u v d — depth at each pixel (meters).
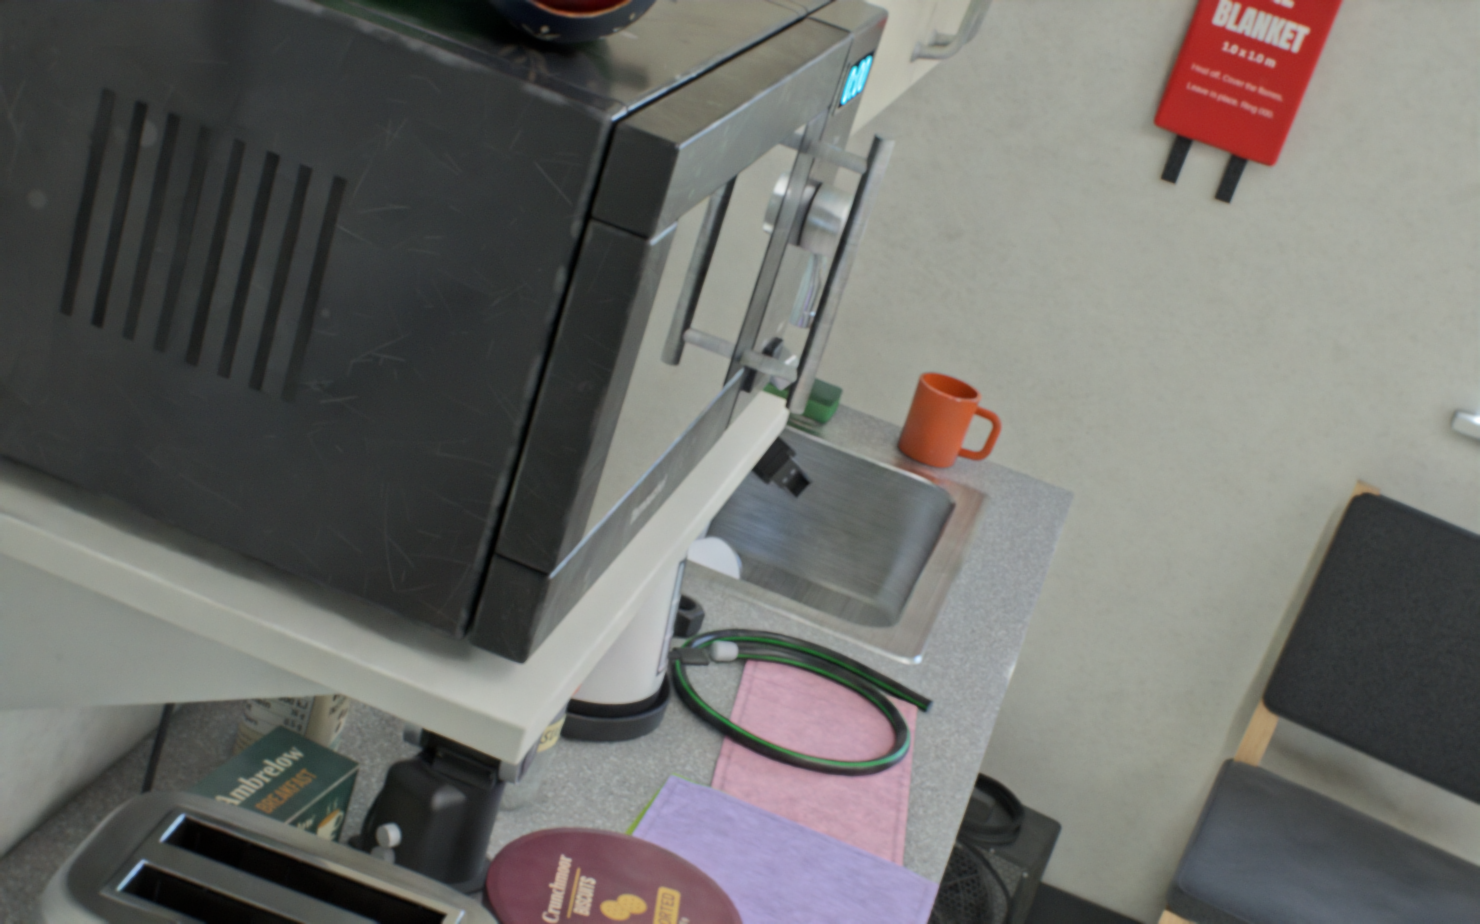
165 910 1.238
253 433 1.012
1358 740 3.192
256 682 1.104
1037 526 2.689
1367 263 3.126
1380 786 3.358
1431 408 3.166
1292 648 3.207
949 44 2.109
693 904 1.608
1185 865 2.939
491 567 1.004
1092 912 3.531
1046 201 3.211
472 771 1.632
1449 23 3.002
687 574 2.273
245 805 1.549
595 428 0.971
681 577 1.933
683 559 1.922
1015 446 3.336
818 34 1.216
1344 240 3.124
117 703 1.129
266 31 0.951
